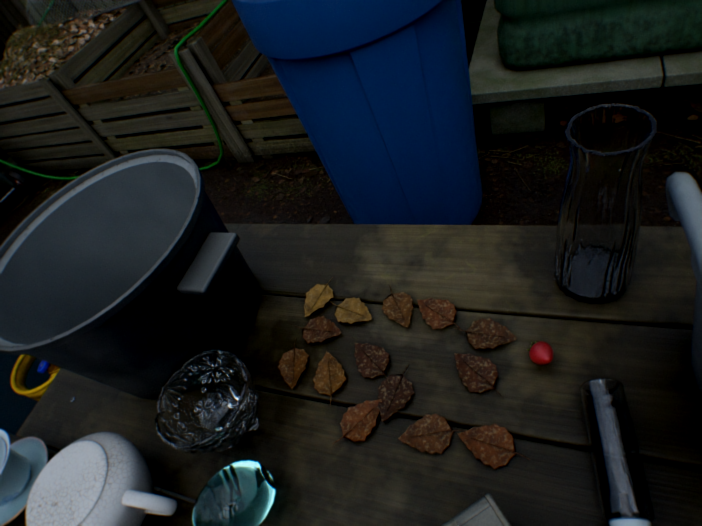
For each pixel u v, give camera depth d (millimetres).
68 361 466
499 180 1768
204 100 2128
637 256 507
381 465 453
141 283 429
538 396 447
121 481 455
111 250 667
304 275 649
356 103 1166
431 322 531
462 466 429
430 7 1013
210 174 2463
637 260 504
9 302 536
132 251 687
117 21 2730
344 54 1064
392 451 458
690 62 1482
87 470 458
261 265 690
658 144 1628
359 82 1118
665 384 418
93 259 652
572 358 460
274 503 462
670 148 1605
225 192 2308
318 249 673
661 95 1777
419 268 593
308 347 570
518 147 1851
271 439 507
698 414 394
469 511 308
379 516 424
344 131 1255
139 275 707
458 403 468
